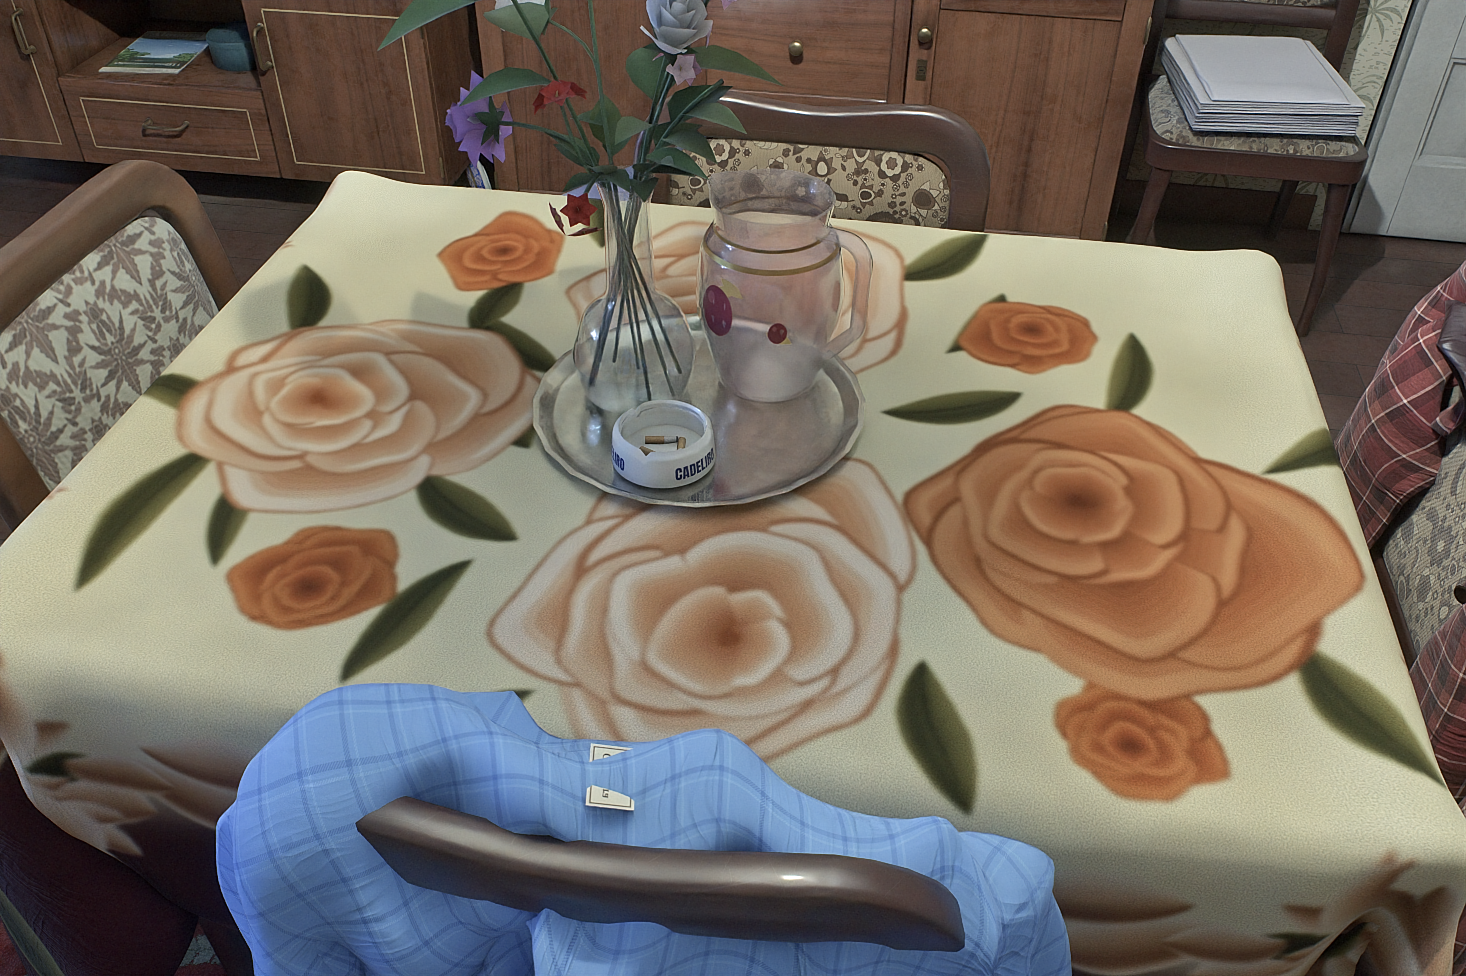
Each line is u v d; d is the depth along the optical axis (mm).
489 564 1078
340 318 1388
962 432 1232
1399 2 2837
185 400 1246
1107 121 2671
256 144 3056
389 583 1059
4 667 975
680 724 922
